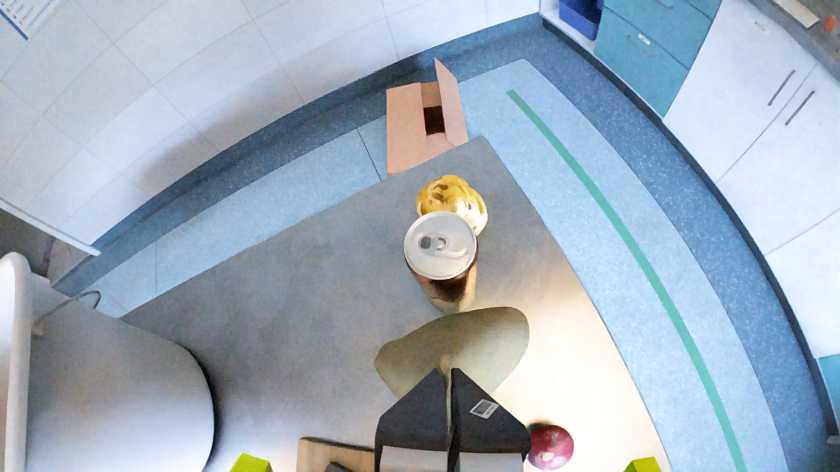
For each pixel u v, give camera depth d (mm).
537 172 1377
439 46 1740
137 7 936
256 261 440
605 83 1502
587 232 1207
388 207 427
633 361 949
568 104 1496
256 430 335
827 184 465
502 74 1683
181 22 1092
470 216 354
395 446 97
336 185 1603
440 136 1191
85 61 974
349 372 346
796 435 521
